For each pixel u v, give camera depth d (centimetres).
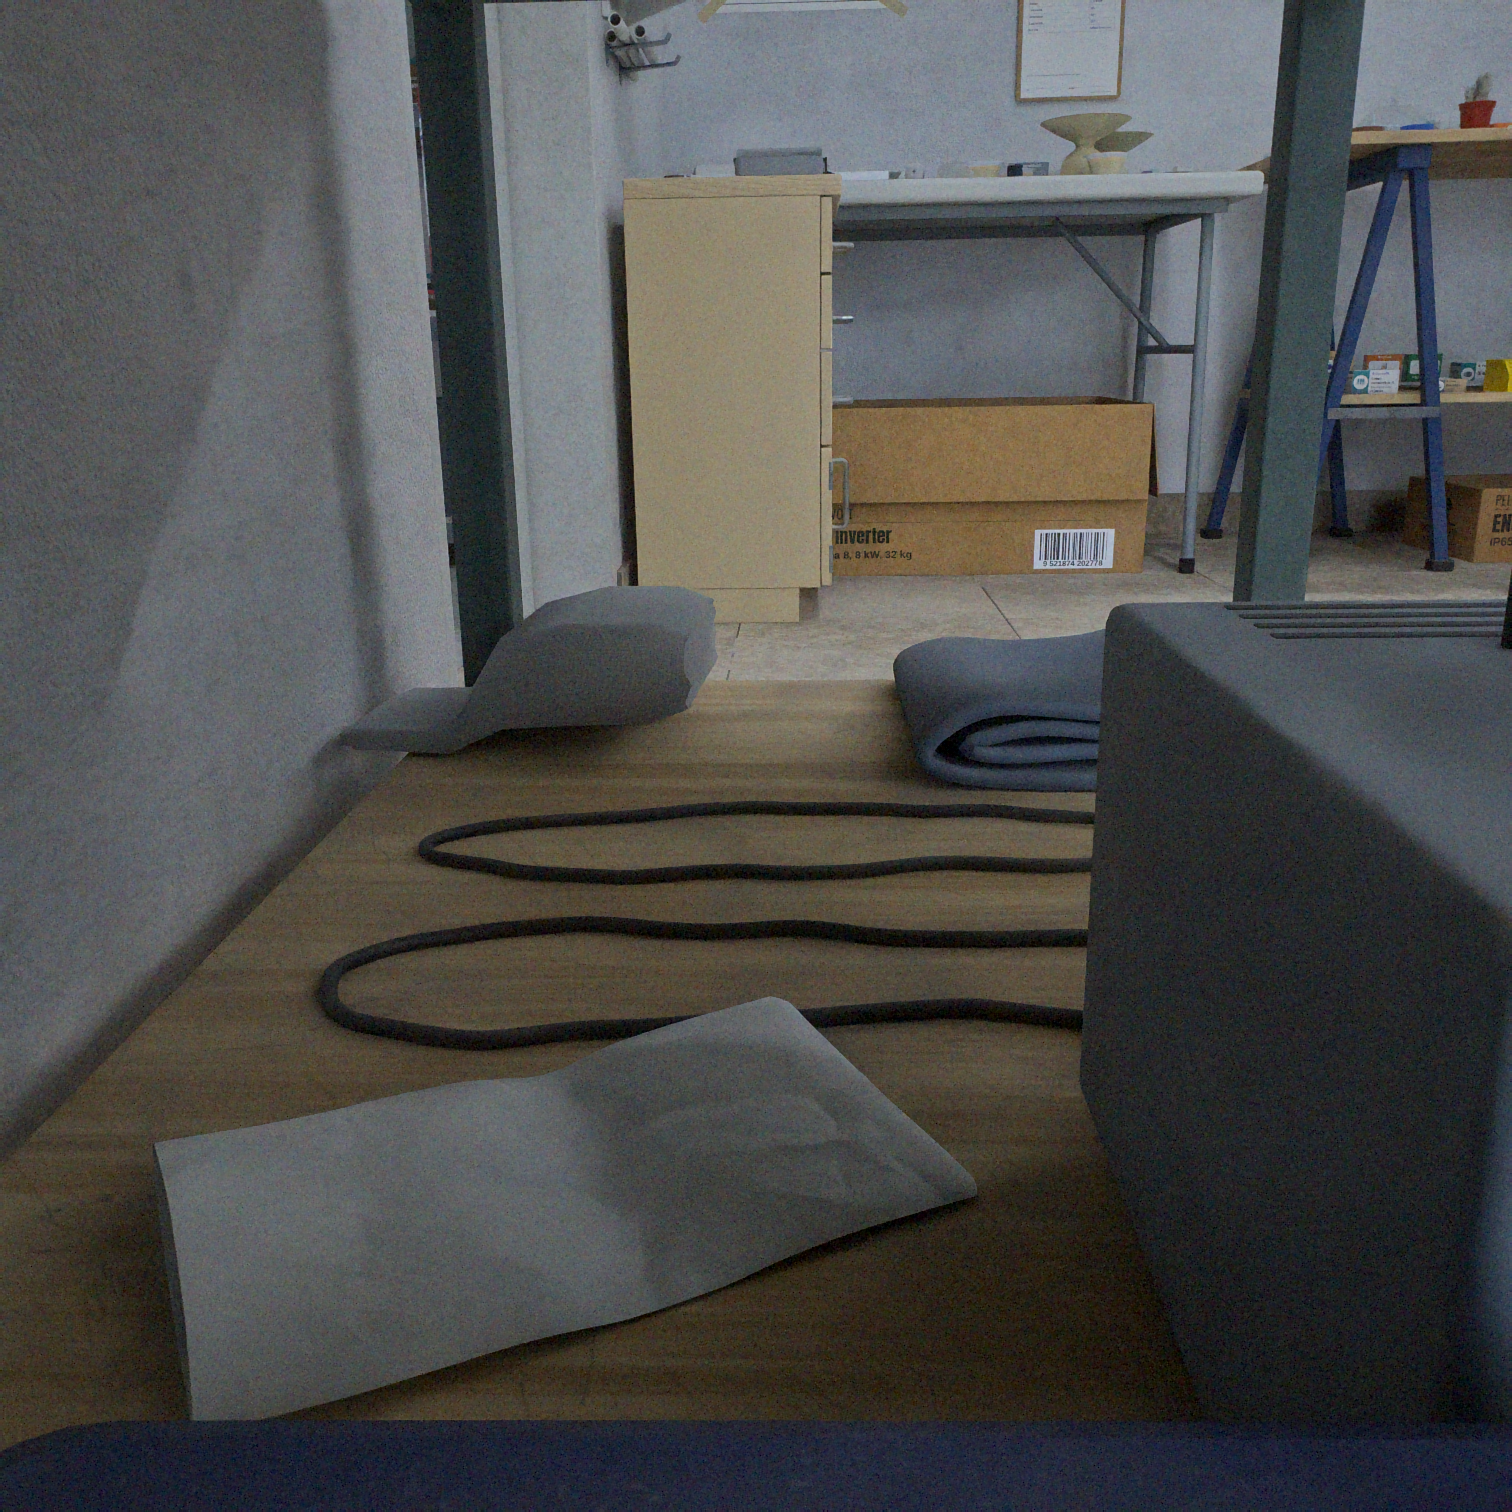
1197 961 30.1
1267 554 96.6
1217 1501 13.6
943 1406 32.5
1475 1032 17.6
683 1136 42.3
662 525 227.6
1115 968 38.0
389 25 103.2
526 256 207.0
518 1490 13.9
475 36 89.5
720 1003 52.7
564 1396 33.0
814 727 91.1
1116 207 256.1
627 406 241.1
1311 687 29.0
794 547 227.9
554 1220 38.8
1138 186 250.8
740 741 88.1
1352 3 86.7
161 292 66.3
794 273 215.7
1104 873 39.4
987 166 261.0
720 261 215.6
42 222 56.0
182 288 68.5
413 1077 47.7
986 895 62.6
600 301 209.6
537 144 202.5
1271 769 25.3
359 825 73.4
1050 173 311.5
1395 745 24.7
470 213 92.2
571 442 214.5
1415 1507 13.5
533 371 211.7
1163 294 317.9
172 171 67.6
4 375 53.3
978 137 309.9
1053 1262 37.5
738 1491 13.8
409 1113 42.6
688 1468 14.1
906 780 79.6
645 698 79.9
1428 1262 19.0
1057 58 303.2
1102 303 318.9
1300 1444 14.3
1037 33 302.1
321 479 88.0
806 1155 40.5
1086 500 272.4
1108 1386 33.0
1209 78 304.8
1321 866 22.8
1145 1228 34.8
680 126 311.6
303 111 85.3
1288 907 24.4
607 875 64.4
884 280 319.3
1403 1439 14.3
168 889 66.7
